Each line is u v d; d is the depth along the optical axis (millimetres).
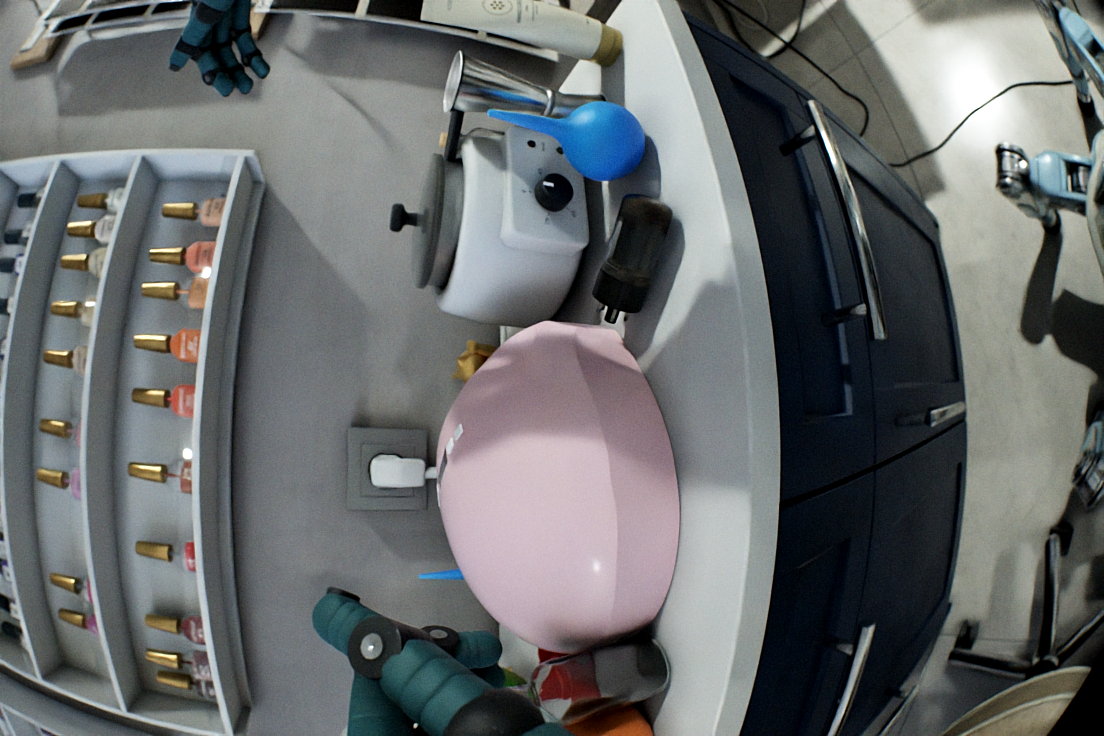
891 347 261
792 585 167
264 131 461
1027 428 250
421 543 426
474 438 244
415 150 516
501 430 228
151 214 390
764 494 154
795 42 699
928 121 420
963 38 270
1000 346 323
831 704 168
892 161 524
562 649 200
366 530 412
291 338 429
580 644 190
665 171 221
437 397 463
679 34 209
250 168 405
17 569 220
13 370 269
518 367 246
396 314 468
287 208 453
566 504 190
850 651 136
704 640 154
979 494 323
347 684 363
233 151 377
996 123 268
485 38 541
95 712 236
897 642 222
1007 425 293
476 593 244
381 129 508
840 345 223
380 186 492
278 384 416
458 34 531
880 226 302
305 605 374
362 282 464
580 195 282
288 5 453
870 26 481
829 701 168
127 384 352
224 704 264
